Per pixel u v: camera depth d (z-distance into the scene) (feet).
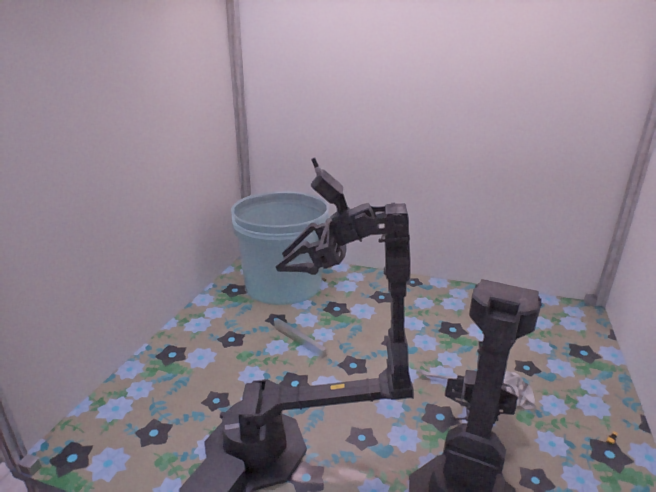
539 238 4.917
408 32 4.482
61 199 3.196
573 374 3.970
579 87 4.236
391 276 2.501
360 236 2.522
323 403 2.997
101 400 3.654
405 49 4.553
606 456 3.207
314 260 2.457
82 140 3.297
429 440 3.337
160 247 4.336
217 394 3.733
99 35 3.302
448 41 4.409
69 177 3.234
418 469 3.081
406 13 4.418
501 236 5.033
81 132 3.278
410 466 3.138
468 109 4.606
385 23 4.510
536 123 4.471
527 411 3.589
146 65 3.810
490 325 2.276
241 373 3.959
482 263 5.226
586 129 4.360
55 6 2.929
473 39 4.338
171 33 4.049
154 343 4.312
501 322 2.245
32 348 3.131
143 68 3.782
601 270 4.856
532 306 2.227
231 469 2.898
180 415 3.528
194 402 3.651
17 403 3.071
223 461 2.951
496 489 2.681
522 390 3.732
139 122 3.830
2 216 2.795
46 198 3.078
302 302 4.966
